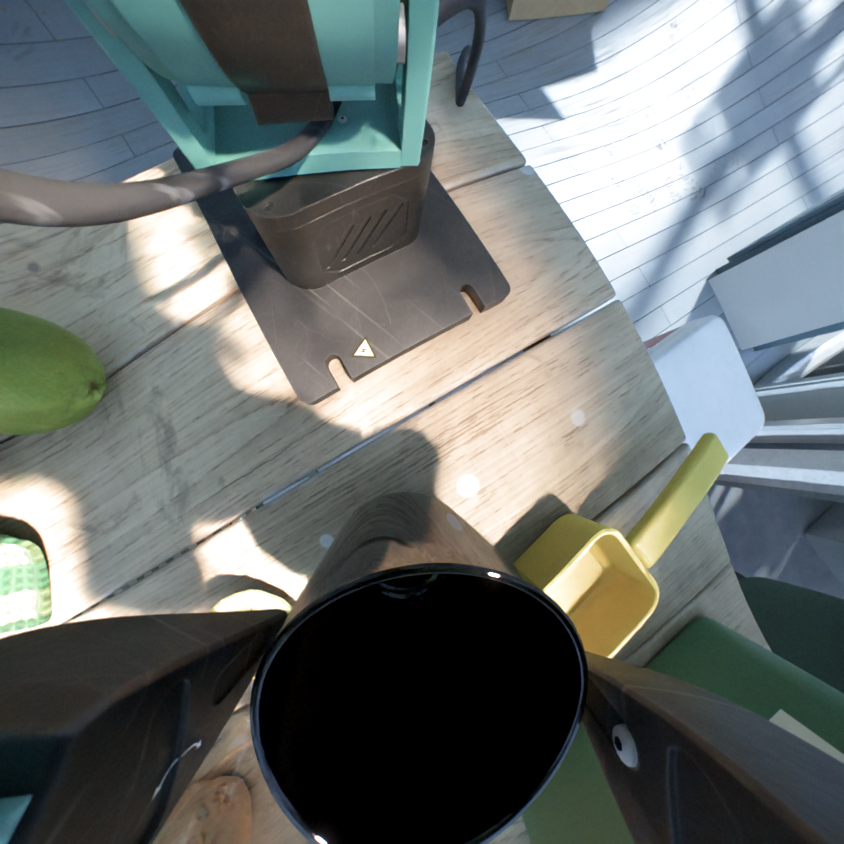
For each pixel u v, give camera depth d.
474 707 0.087
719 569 0.188
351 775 0.065
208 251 0.156
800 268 0.810
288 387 0.160
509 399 0.172
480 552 0.068
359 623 0.135
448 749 0.076
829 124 1.108
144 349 0.153
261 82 0.058
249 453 0.157
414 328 0.158
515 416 0.172
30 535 0.142
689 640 0.171
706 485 0.142
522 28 0.970
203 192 0.062
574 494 0.175
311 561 0.159
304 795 0.055
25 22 0.795
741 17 1.070
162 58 0.052
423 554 0.061
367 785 0.064
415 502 0.120
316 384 0.152
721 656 0.153
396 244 0.152
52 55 0.798
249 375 0.158
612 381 0.180
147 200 0.052
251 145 0.087
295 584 0.158
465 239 0.162
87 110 0.801
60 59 0.799
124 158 0.808
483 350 0.171
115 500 0.148
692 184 1.037
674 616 0.186
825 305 0.807
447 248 0.161
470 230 0.162
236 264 0.149
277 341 0.151
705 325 0.583
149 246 0.152
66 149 0.792
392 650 0.125
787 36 1.089
